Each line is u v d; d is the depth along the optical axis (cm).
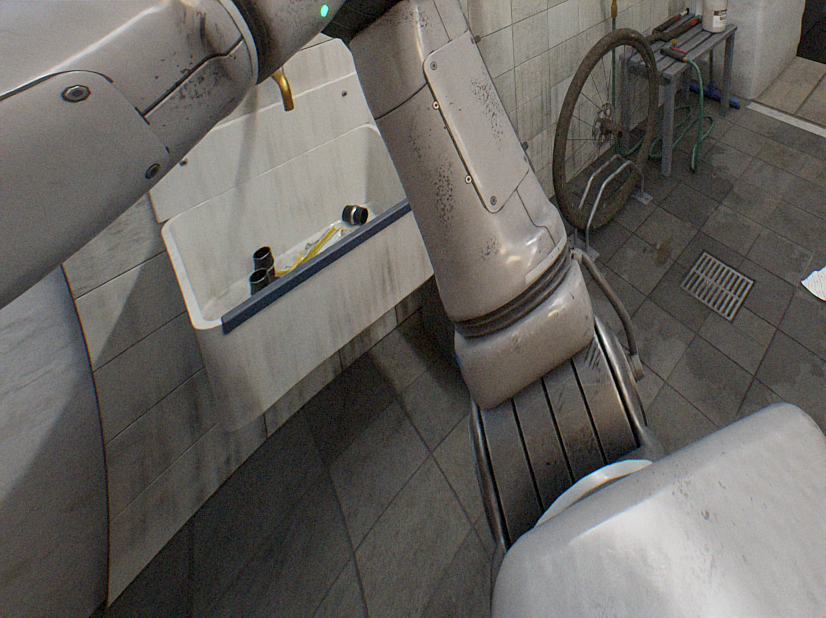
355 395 149.7
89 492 123.4
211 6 18.8
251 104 122.5
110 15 16.8
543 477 26.7
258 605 120.9
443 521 123.5
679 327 165.2
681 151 249.7
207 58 19.1
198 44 18.7
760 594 19.2
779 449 22.4
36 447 115.6
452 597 114.6
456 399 147.4
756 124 268.7
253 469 138.2
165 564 130.6
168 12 17.8
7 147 14.9
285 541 126.3
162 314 118.2
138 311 115.3
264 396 98.4
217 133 116.7
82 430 118.6
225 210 120.7
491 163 29.4
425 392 149.6
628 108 243.2
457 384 151.4
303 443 140.5
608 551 19.7
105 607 130.8
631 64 231.1
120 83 16.6
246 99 121.4
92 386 117.2
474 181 28.3
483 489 27.8
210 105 19.5
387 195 143.3
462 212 28.0
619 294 177.5
